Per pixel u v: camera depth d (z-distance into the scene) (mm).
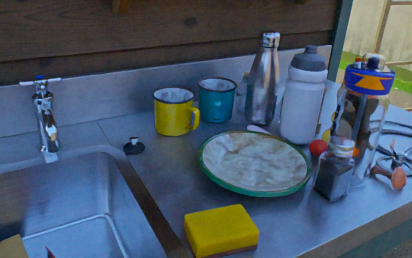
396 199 551
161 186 562
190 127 714
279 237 468
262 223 492
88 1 700
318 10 1007
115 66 777
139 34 769
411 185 587
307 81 637
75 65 735
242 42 925
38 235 642
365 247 542
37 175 609
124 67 787
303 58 640
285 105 685
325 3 1013
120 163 616
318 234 476
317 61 629
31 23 662
